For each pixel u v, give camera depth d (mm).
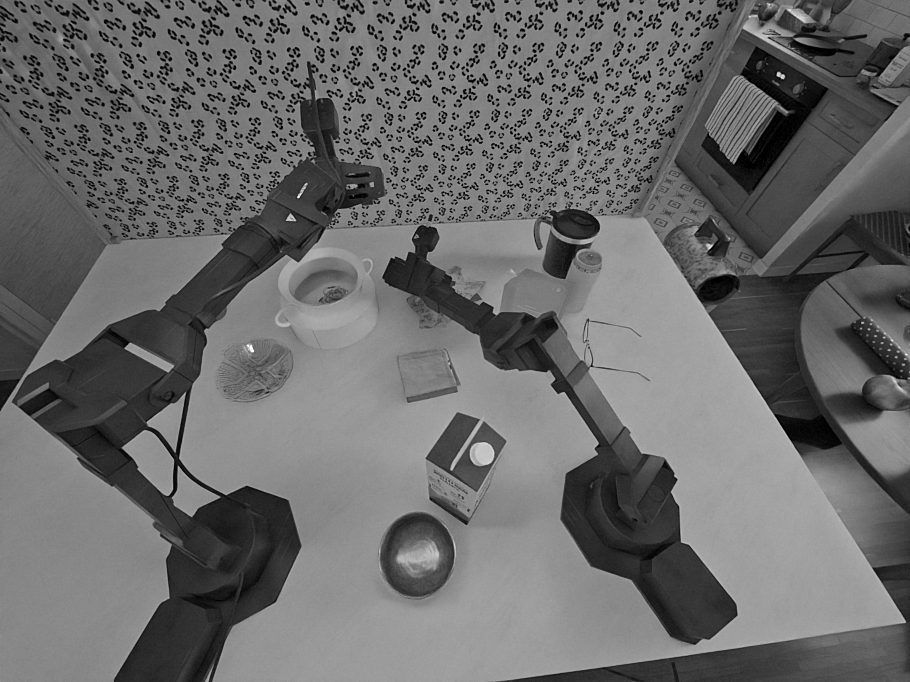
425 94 857
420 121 904
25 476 694
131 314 925
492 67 826
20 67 742
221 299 389
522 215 1153
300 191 445
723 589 559
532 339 506
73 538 636
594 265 823
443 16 746
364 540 641
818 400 963
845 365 1011
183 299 377
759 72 2180
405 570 605
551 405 795
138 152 896
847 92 1752
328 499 679
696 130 2731
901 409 893
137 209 1014
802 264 2137
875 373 996
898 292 1172
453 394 807
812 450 1648
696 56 844
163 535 515
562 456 731
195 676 528
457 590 601
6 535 636
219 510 589
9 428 748
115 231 1061
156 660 503
